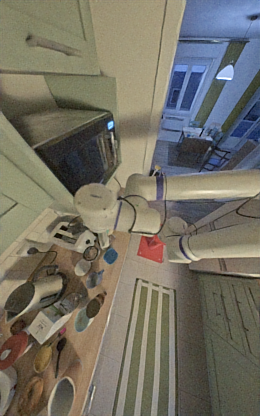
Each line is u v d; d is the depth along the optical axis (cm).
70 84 42.8
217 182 27.3
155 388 84.3
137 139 66.0
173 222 70.7
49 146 22.2
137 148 71.1
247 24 169.8
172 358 94.2
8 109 36.0
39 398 36.4
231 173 27.2
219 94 288.2
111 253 69.9
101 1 31.4
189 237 56.1
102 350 96.1
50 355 42.5
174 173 286.1
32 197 26.2
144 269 139.3
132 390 83.4
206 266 107.5
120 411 77.4
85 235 59.7
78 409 36.2
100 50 39.9
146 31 34.0
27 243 52.2
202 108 323.4
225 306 85.5
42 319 37.8
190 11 150.5
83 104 47.9
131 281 130.5
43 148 21.2
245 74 257.2
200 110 325.8
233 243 35.1
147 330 104.8
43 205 29.6
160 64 38.6
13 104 36.9
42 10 19.3
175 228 67.9
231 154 379.7
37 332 35.8
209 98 300.6
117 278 61.7
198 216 197.0
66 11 23.2
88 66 32.8
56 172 26.6
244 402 59.0
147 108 51.6
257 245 29.9
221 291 92.2
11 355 36.7
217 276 99.6
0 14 14.6
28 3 17.3
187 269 140.8
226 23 172.8
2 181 19.9
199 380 87.3
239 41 216.3
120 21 33.6
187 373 89.5
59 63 24.4
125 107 53.6
